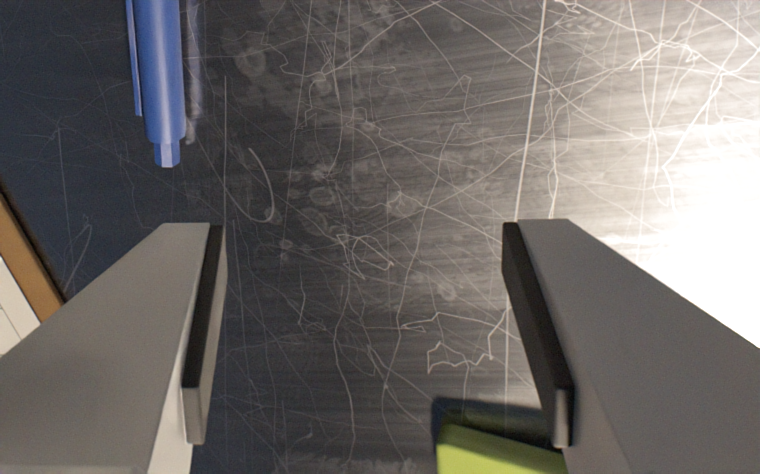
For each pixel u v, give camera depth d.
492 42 0.206
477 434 0.251
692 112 0.197
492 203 0.223
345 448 0.275
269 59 0.228
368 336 0.254
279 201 0.245
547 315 0.115
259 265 0.257
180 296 0.118
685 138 0.200
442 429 0.255
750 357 0.100
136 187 0.261
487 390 0.247
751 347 0.102
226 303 0.267
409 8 0.209
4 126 0.268
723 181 0.201
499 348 0.240
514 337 0.237
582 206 0.215
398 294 0.244
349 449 0.274
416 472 0.269
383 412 0.264
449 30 0.208
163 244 0.132
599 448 0.096
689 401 0.094
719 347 0.102
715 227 0.206
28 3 0.247
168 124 0.236
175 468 0.103
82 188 0.268
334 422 0.272
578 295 0.114
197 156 0.248
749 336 0.214
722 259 0.209
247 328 0.268
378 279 0.244
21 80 0.259
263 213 0.249
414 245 0.236
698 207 0.205
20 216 0.282
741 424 0.090
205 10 0.228
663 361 0.101
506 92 0.210
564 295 0.114
